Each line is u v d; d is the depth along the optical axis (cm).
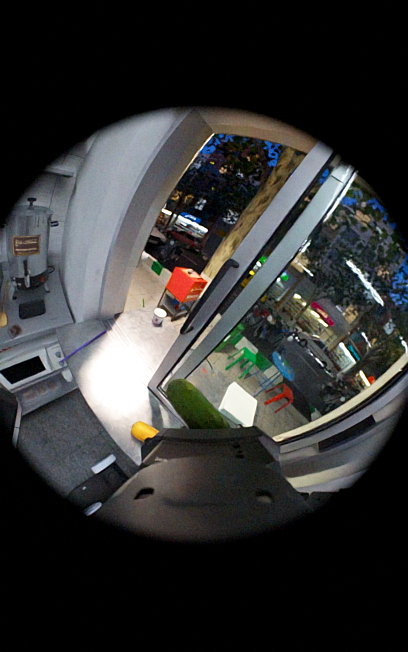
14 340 24.5
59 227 46.5
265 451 6.0
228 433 9.4
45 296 43.7
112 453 68.7
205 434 9.5
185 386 19.0
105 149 17.3
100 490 36.4
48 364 46.2
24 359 33.9
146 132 12.1
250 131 13.5
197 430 10.5
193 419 15.3
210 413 15.4
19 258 23.1
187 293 202.1
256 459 5.3
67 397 77.6
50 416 57.9
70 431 61.3
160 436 8.9
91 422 77.2
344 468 9.9
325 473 12.4
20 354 32.1
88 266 32.4
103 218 25.5
